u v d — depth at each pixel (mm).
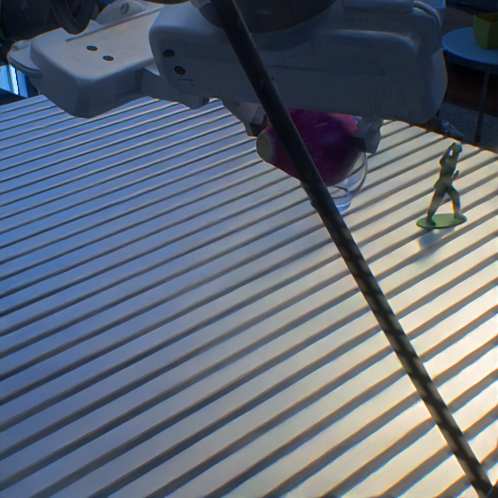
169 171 1282
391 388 858
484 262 1061
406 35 557
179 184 1235
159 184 1236
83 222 1142
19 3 747
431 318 958
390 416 836
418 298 991
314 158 657
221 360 896
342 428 809
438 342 921
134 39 725
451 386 860
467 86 3895
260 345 929
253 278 1036
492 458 786
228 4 219
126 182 1240
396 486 750
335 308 974
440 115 3576
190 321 954
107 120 1433
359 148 662
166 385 862
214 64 636
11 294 1011
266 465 782
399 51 561
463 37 2932
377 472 762
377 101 602
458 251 1079
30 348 913
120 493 742
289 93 630
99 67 679
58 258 1065
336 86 606
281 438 798
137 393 852
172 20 615
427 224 1131
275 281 1021
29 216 1156
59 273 1047
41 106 1485
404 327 944
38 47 687
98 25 732
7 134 1385
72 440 796
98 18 735
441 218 1144
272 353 905
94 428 810
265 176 1256
